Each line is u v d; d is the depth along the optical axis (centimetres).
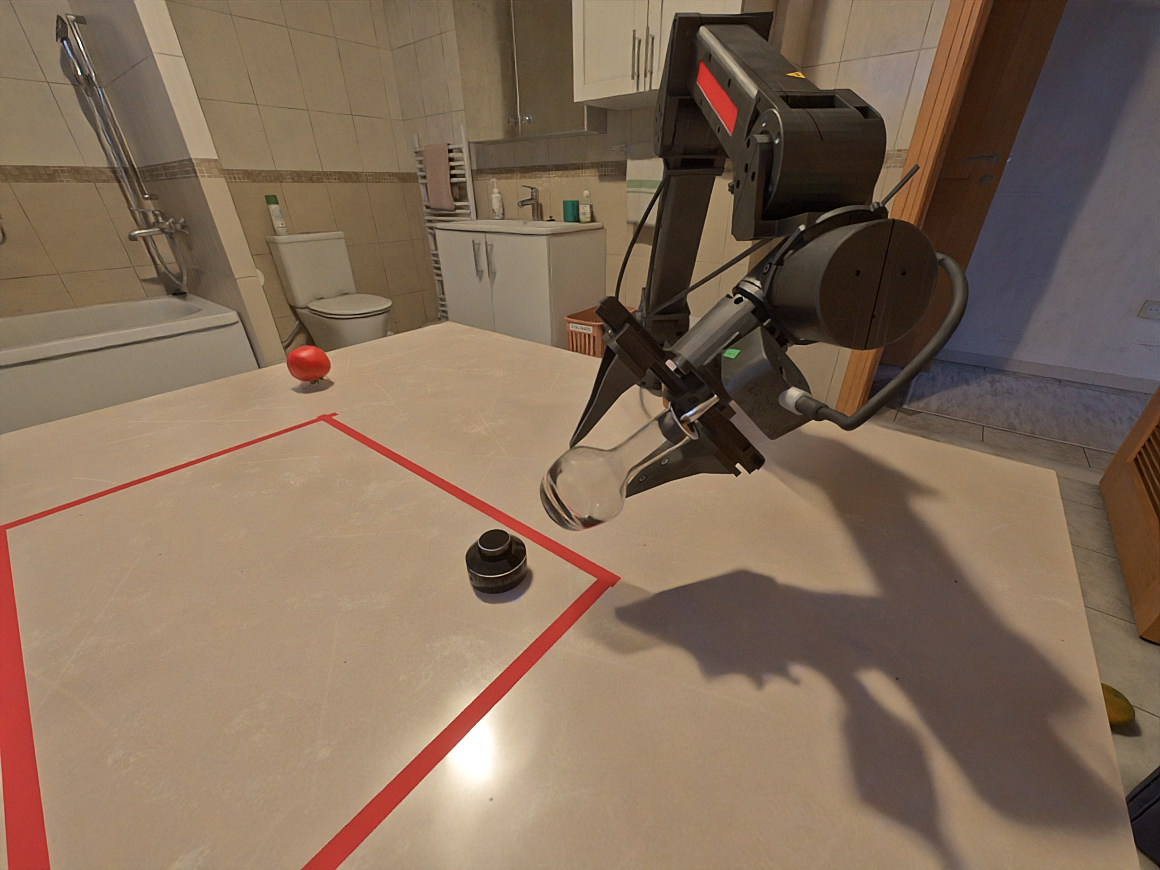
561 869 21.4
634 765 25.2
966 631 32.4
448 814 23.3
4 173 177.4
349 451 56.3
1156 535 119.1
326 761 25.6
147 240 213.6
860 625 33.0
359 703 28.5
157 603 35.7
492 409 66.5
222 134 223.4
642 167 194.2
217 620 34.2
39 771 25.3
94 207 197.9
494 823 23.0
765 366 21.5
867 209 23.3
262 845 22.3
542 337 220.0
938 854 21.7
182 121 153.7
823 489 47.9
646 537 41.6
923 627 32.8
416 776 24.8
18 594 36.7
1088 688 28.7
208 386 76.0
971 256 239.4
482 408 66.9
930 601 34.8
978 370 269.3
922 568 37.8
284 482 50.4
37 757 26.0
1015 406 225.3
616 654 31.2
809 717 27.3
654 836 22.4
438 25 242.5
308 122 249.3
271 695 29.0
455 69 246.5
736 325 28.6
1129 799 77.5
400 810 23.5
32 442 59.4
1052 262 242.6
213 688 29.5
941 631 32.5
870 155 25.3
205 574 38.3
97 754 26.1
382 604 35.3
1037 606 34.3
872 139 25.2
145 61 150.9
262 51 226.2
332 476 51.3
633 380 28.9
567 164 225.7
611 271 233.4
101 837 22.7
